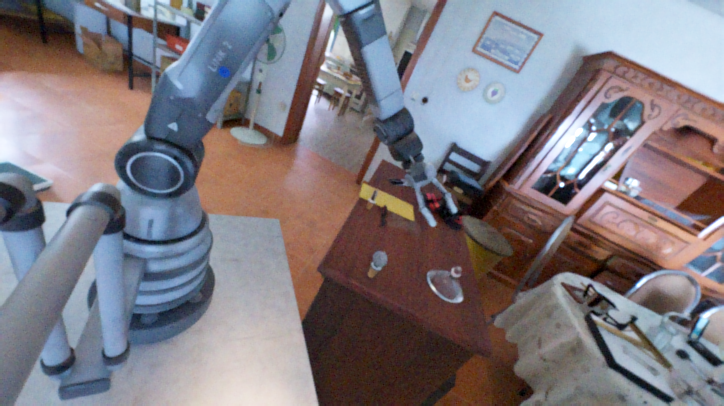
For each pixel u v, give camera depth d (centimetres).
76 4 277.6
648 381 90.4
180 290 48.2
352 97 522.1
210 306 58.8
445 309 69.3
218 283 64.0
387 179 128.5
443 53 241.8
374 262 65.9
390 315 68.6
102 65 286.4
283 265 76.6
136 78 304.2
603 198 211.1
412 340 70.5
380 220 93.4
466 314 71.0
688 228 211.0
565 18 211.1
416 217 107.2
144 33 312.5
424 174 41.7
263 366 53.4
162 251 41.8
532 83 233.1
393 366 76.5
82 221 15.3
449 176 249.5
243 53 33.0
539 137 225.3
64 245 13.5
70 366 27.2
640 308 152.0
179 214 41.2
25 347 9.6
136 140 34.3
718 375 106.5
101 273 21.9
